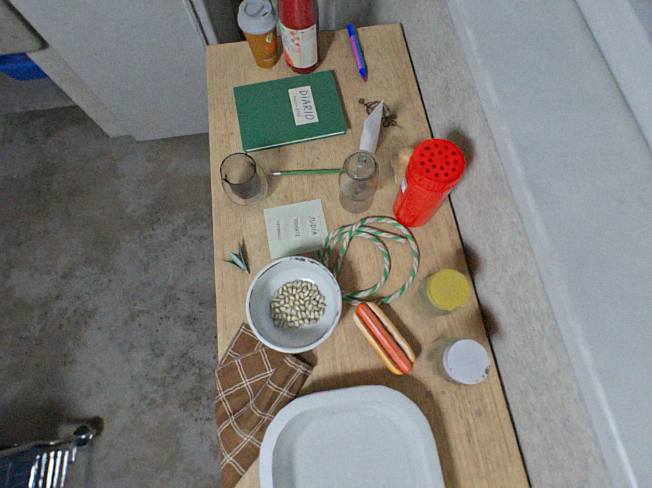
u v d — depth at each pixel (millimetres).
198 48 1280
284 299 604
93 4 1083
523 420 534
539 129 391
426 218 611
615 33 400
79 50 1220
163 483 1299
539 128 391
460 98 591
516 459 532
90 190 1688
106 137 1783
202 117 1625
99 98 1434
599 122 393
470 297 611
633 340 318
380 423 548
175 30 1202
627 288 334
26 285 1543
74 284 1542
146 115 1561
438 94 679
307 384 569
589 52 425
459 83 587
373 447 537
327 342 589
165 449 1335
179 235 1610
